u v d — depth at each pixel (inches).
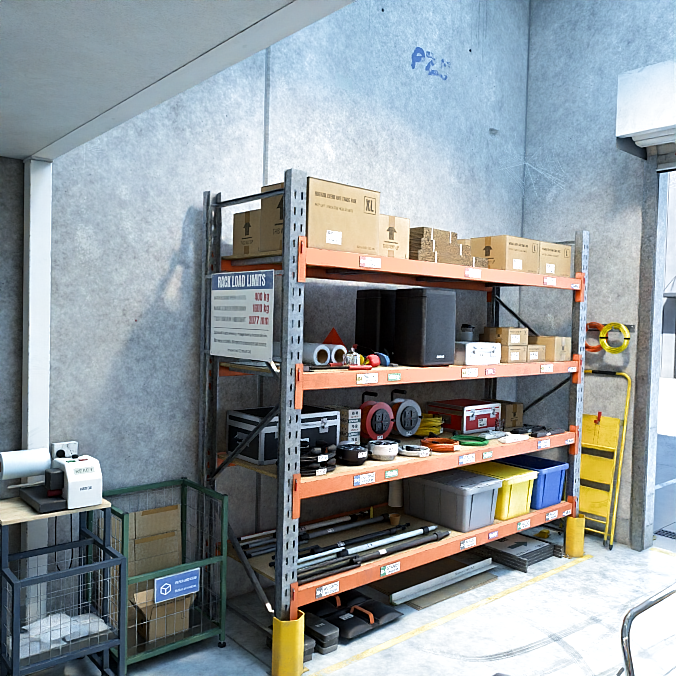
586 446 207.58
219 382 152.85
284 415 121.44
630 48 201.40
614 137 205.31
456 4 202.65
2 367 122.12
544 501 184.82
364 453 139.69
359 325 164.39
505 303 210.83
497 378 215.19
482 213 215.64
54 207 127.01
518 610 154.54
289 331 120.80
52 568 129.64
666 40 193.23
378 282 178.47
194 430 149.08
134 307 138.49
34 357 121.31
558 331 220.19
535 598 161.53
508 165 224.01
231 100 151.79
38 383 121.97
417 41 191.89
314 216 125.08
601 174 208.58
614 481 199.34
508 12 220.36
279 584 122.75
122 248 136.24
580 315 189.57
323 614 146.18
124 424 138.13
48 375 123.09
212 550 147.58
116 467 137.38
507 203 224.55
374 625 141.54
